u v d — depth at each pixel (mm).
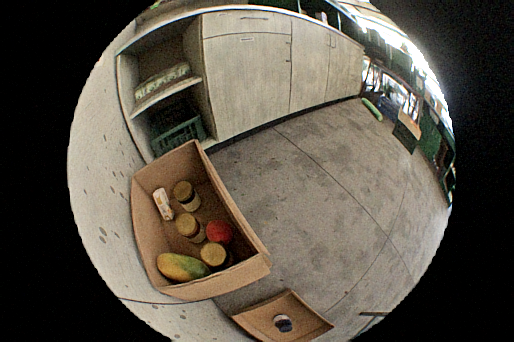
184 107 960
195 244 381
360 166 836
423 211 462
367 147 958
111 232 123
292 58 701
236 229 422
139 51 329
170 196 467
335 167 836
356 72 1160
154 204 424
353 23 527
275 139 1001
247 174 820
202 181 521
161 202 385
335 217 635
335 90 1145
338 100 1416
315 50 724
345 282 398
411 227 446
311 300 370
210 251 293
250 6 307
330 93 1130
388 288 214
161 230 371
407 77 675
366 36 756
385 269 348
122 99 314
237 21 383
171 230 402
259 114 862
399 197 639
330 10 441
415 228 416
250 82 686
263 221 648
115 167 263
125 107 354
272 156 901
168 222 420
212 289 201
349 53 890
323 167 839
